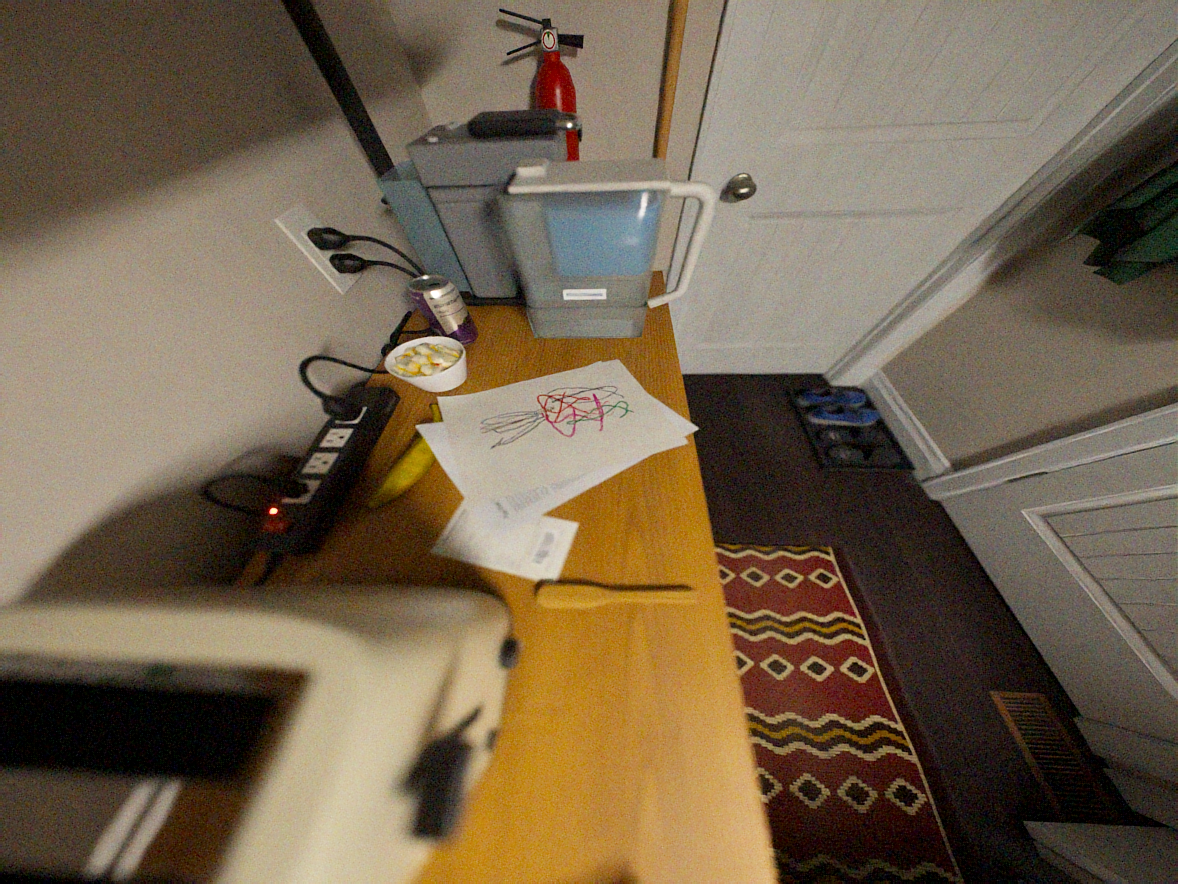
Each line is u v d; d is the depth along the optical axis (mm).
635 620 289
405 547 337
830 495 1251
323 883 101
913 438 1298
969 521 1108
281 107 395
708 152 753
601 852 210
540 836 215
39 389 230
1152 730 733
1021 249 954
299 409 425
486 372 498
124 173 269
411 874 141
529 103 692
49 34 232
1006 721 846
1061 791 826
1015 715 920
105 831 104
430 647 160
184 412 309
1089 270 840
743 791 224
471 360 517
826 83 701
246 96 357
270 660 131
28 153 224
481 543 336
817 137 786
